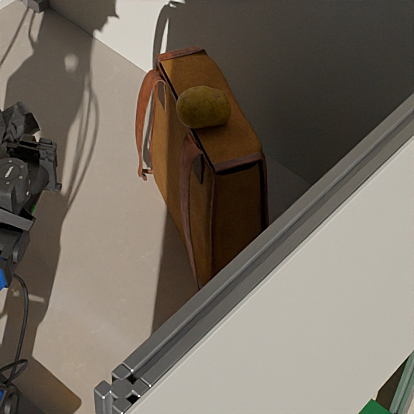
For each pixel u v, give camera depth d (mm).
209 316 1097
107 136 2376
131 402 1052
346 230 1252
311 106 2153
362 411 2532
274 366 1332
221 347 1127
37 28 2597
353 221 1254
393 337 1824
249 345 1201
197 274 2143
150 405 1053
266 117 2281
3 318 2060
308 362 1456
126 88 2475
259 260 1156
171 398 1091
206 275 2063
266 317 1193
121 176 2302
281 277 1156
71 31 2594
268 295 1155
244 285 1124
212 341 1094
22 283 1779
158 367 1057
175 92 2124
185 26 2297
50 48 2553
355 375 1750
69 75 2496
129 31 2462
